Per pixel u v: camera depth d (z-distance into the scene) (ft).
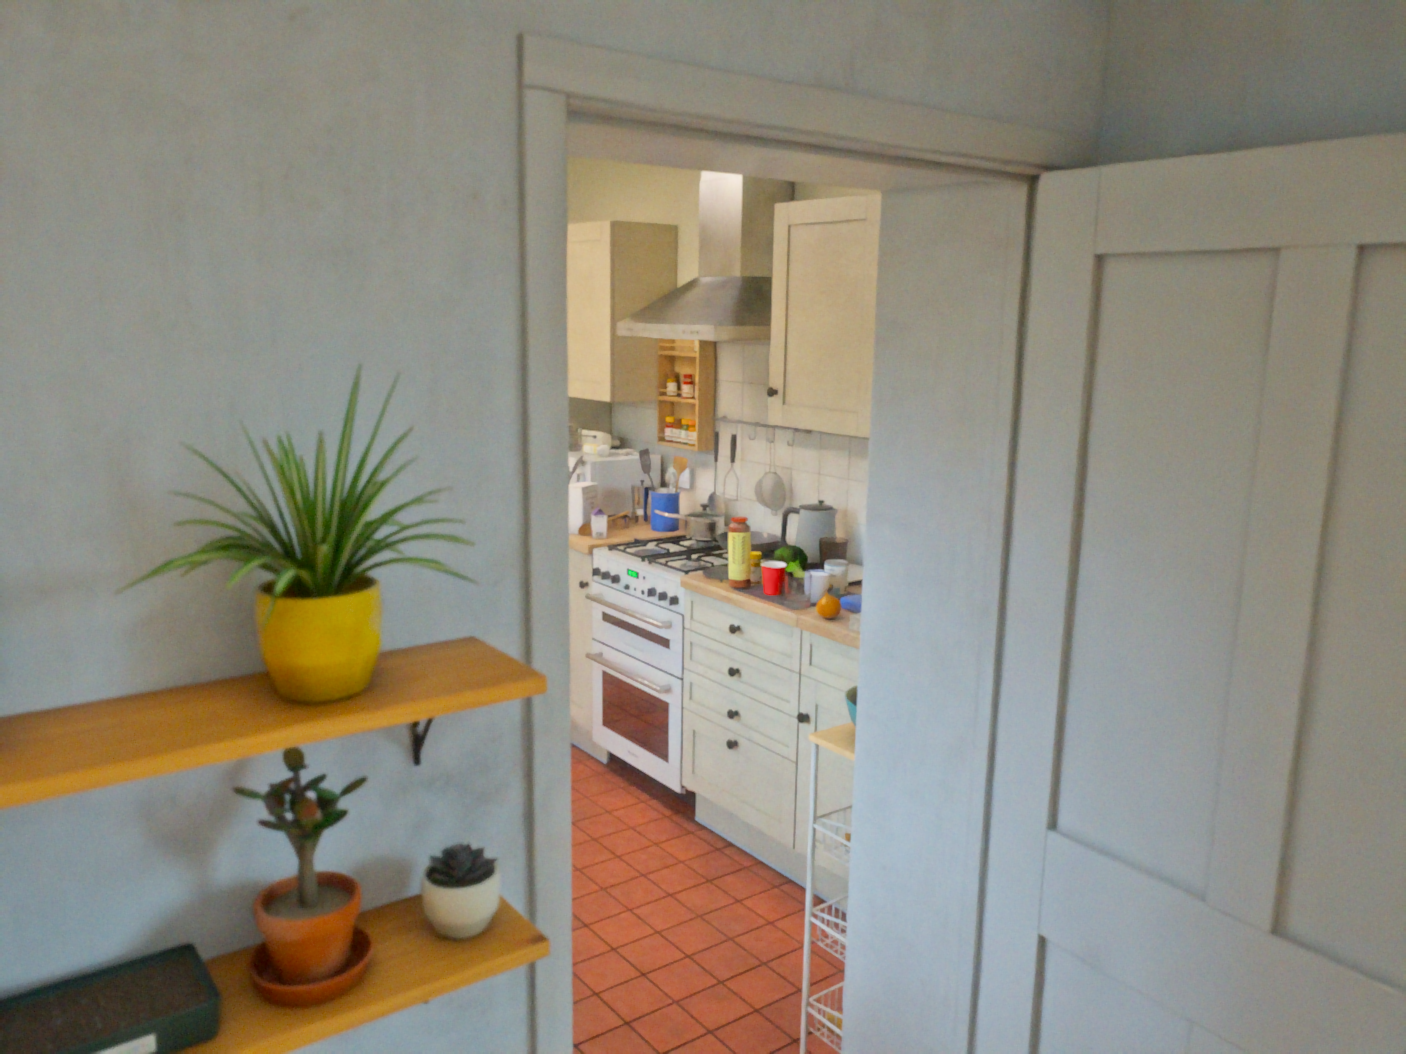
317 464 3.013
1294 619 4.551
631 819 13.041
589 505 14.472
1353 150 4.194
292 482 3.253
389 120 3.462
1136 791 5.299
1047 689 5.618
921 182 5.922
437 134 3.561
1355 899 4.502
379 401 3.590
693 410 15.144
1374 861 4.426
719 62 4.161
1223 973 4.967
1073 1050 5.762
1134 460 5.137
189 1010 3.080
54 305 3.005
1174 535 5.007
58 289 3.005
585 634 14.283
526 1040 4.367
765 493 13.596
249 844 3.572
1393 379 4.198
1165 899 5.175
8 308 2.944
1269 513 4.594
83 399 3.083
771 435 13.932
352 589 3.434
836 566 11.351
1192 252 4.807
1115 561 5.272
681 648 12.540
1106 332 5.193
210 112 3.157
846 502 12.973
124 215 3.070
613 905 11.146
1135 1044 5.443
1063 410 5.376
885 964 7.019
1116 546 5.260
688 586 12.214
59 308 3.013
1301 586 4.514
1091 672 5.444
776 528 14.038
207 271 3.220
